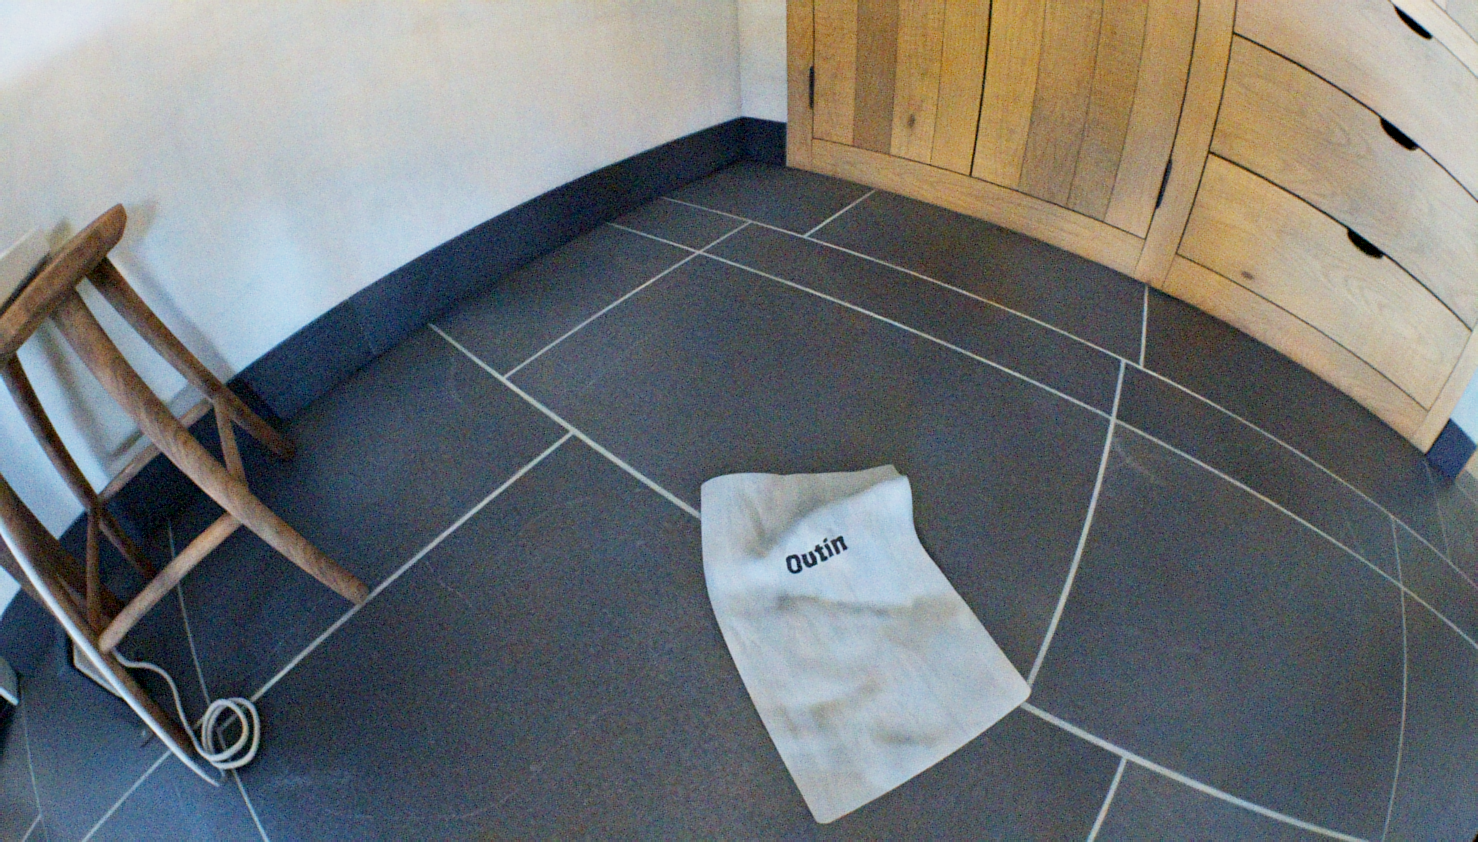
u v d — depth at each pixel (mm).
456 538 545
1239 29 466
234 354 598
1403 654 225
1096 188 855
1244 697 314
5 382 191
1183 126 658
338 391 747
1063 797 307
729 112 1268
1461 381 306
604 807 344
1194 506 500
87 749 225
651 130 1103
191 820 238
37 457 312
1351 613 317
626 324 823
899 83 1003
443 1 623
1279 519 454
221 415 456
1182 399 637
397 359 798
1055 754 338
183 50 346
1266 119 522
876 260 940
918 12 873
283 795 302
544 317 853
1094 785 307
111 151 319
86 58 217
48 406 325
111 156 322
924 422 641
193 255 491
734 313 829
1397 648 238
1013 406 652
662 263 959
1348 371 580
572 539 544
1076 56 728
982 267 916
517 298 905
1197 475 533
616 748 384
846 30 995
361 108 616
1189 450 565
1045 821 295
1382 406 523
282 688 390
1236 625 375
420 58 649
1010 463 583
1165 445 578
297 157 570
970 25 825
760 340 776
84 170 291
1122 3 602
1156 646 388
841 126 1158
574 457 629
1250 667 334
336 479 610
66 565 304
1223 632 375
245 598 464
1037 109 846
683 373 731
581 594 496
